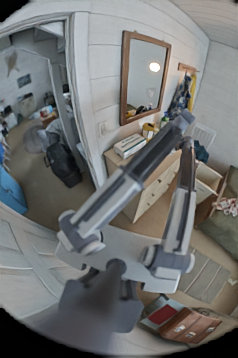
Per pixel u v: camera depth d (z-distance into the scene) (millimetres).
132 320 122
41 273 313
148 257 305
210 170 1465
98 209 350
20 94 2903
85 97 529
